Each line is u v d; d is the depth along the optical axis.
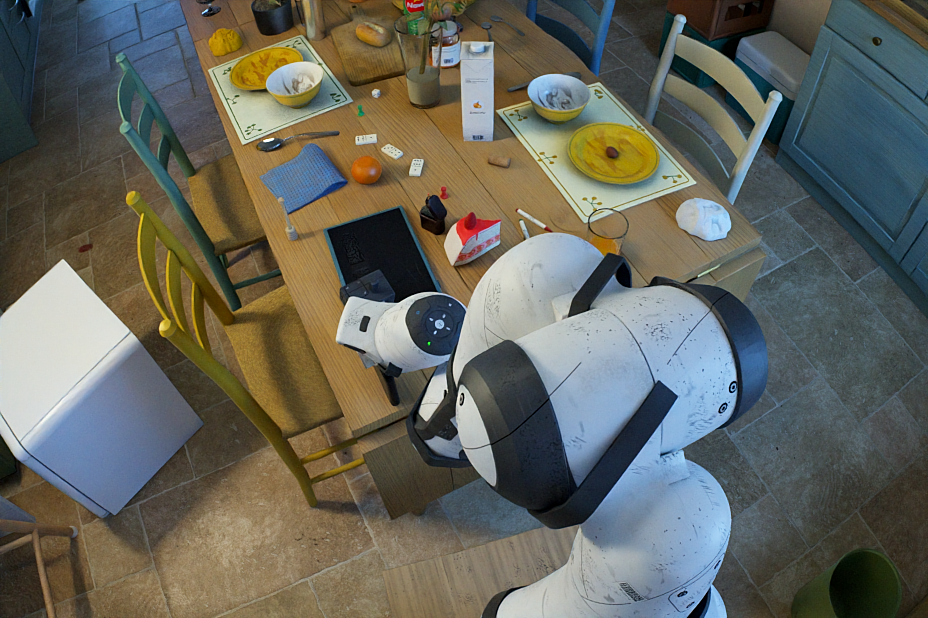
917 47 1.620
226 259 2.202
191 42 3.171
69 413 1.387
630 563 0.380
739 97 1.431
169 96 2.879
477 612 0.922
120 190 2.503
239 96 1.576
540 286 0.459
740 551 1.618
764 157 2.519
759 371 0.403
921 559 1.541
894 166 1.916
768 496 1.705
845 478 1.716
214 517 1.712
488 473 0.389
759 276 2.161
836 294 2.107
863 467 1.731
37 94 3.029
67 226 2.398
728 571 1.588
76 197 2.498
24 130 2.650
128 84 1.501
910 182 1.876
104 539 1.658
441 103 1.526
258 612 1.558
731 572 1.586
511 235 1.277
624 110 1.495
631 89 2.778
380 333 0.816
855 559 1.387
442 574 0.958
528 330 0.466
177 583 1.595
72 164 2.632
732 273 1.253
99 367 1.437
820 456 1.764
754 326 0.407
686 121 2.648
